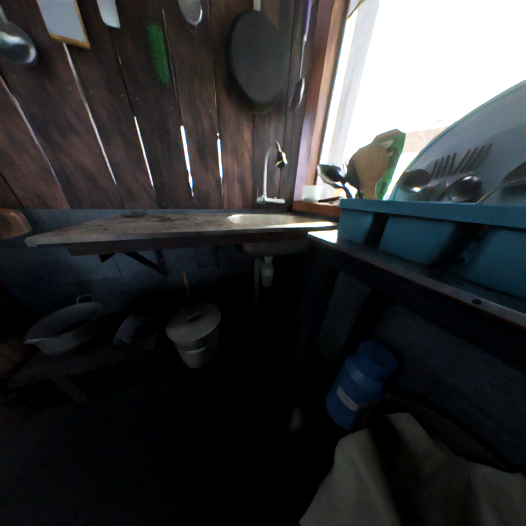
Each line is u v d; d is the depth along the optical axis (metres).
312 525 0.390
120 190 0.648
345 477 0.327
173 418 0.594
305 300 0.947
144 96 0.555
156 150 0.630
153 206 0.712
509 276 0.129
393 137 0.448
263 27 0.540
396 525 0.240
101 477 0.467
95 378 0.711
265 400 0.655
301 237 0.564
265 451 0.525
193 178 0.715
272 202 0.874
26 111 0.488
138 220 0.537
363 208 0.236
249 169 0.777
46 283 0.709
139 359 0.621
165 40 0.515
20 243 0.620
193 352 0.657
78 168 0.581
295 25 0.600
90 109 0.528
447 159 0.226
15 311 0.552
